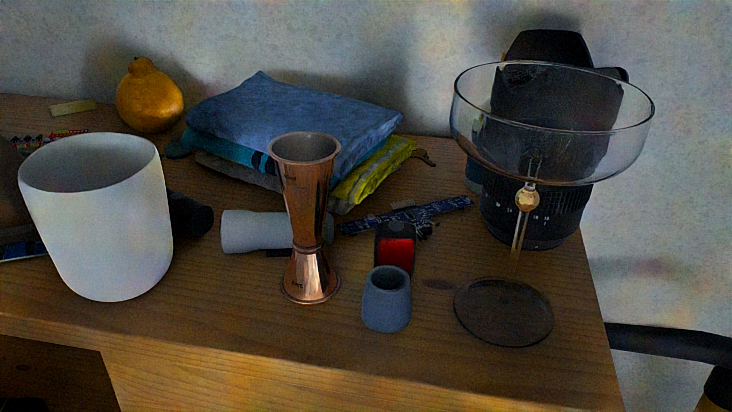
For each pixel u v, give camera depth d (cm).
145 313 37.2
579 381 33.3
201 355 35.2
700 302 69.7
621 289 70.9
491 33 56.6
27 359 76.1
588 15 54.0
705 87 55.6
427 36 58.1
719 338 53.2
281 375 34.8
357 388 34.1
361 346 35.2
